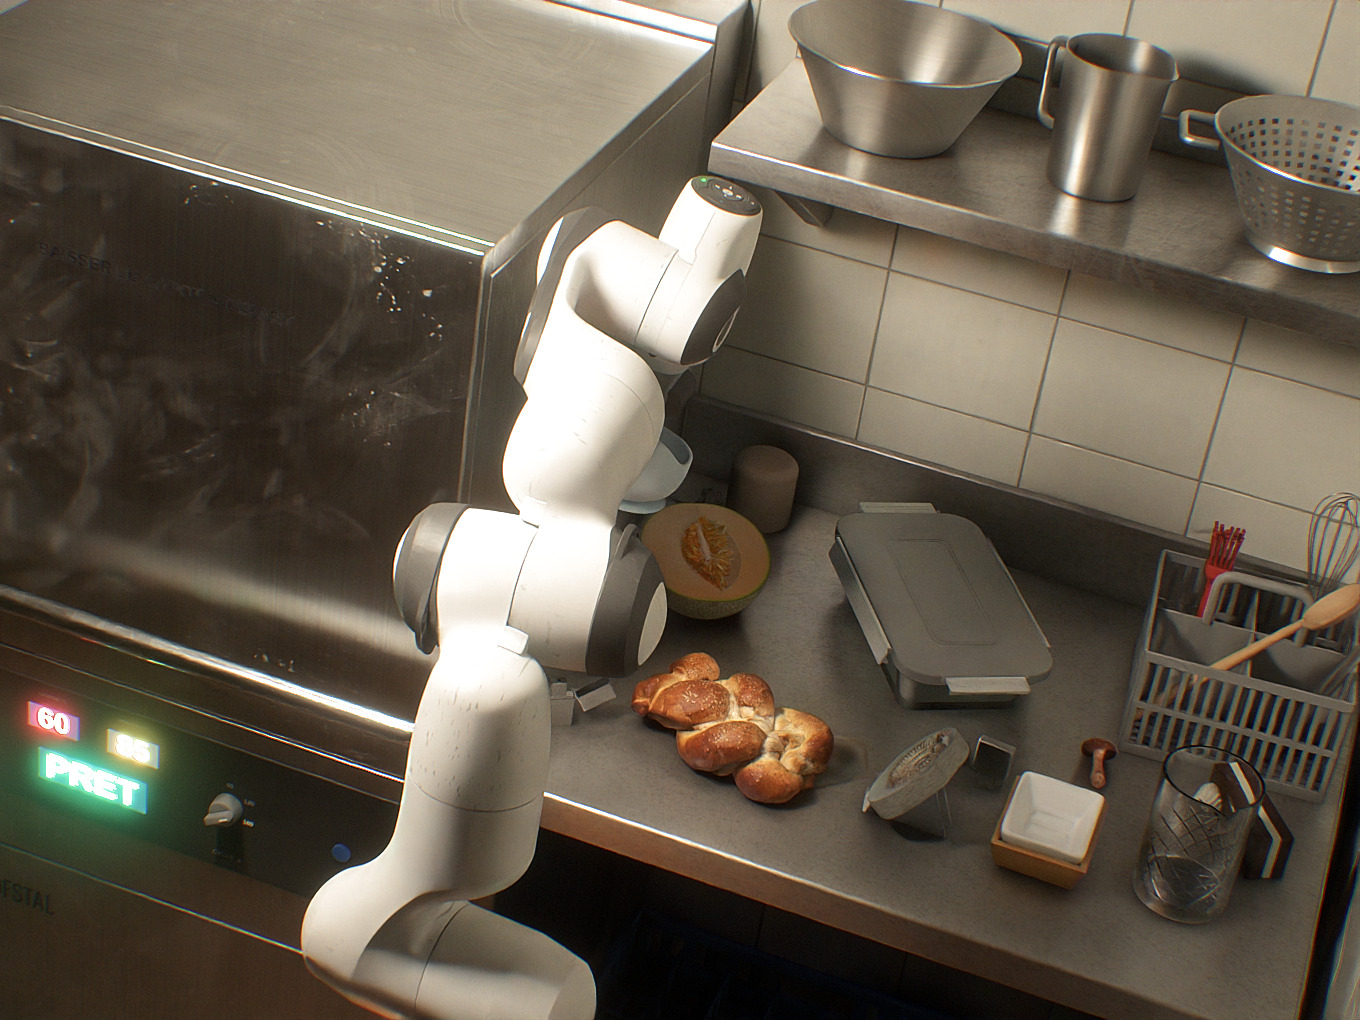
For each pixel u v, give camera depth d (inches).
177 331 90.74
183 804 101.52
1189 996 91.61
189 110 91.72
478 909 79.02
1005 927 93.58
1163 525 113.21
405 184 88.70
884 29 104.16
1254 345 107.75
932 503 116.01
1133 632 112.68
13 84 91.58
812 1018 126.89
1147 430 111.33
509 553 74.73
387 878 76.74
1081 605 114.07
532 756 74.05
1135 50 99.65
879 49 104.21
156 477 94.25
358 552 92.55
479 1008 76.70
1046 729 105.14
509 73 99.13
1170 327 108.70
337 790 98.24
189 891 103.89
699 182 88.17
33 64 93.42
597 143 94.25
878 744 102.57
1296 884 98.28
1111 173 98.29
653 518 109.35
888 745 102.60
